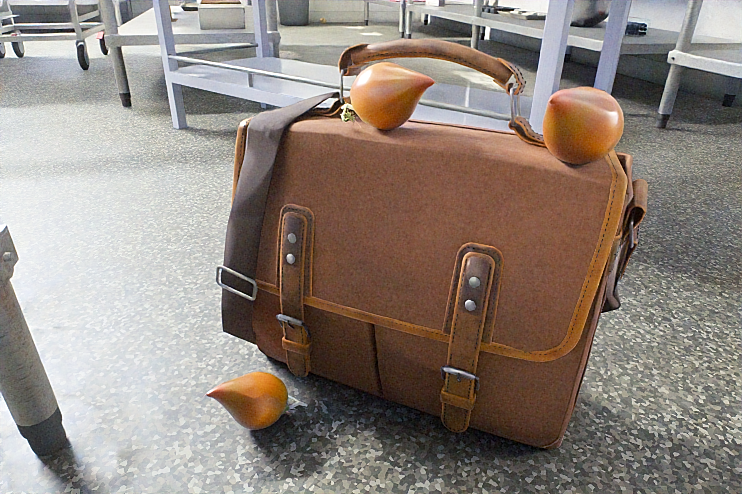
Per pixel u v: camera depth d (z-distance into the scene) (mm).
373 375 561
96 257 888
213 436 552
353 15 5158
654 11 2442
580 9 2257
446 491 498
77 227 990
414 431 563
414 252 475
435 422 575
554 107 375
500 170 428
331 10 5085
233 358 664
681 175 1313
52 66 2627
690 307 783
